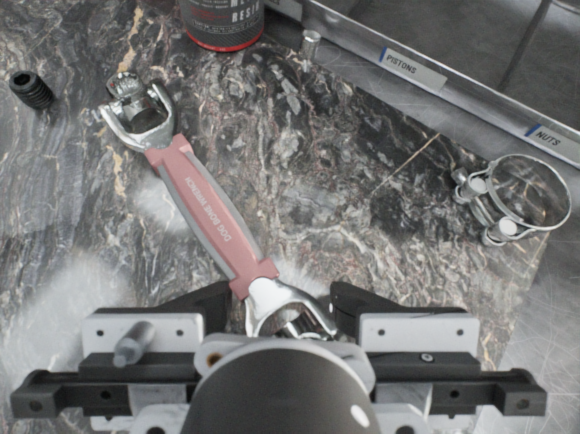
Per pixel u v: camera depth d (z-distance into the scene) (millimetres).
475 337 117
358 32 277
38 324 196
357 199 240
